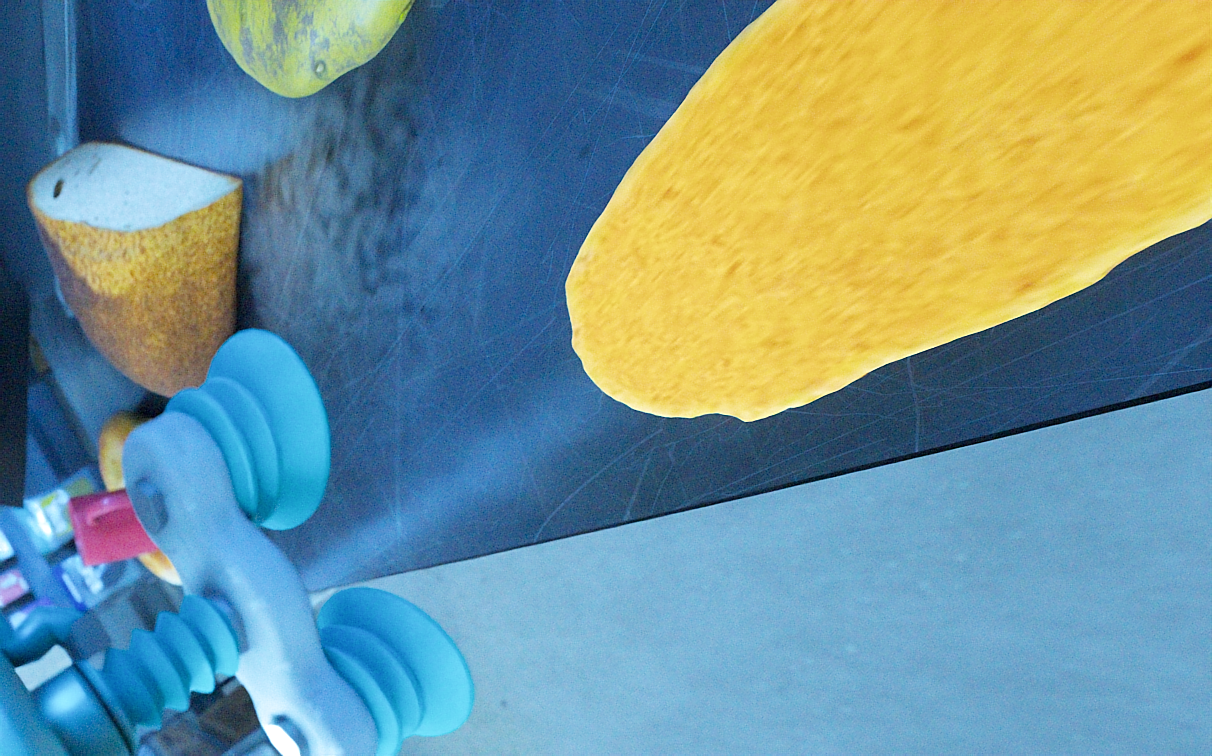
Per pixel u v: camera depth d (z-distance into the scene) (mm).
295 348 276
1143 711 814
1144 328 119
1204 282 115
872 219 123
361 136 198
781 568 940
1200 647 764
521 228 171
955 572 829
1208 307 116
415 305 209
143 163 295
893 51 116
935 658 889
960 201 118
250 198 254
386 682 76
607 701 1325
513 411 198
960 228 119
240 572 68
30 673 4483
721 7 132
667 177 138
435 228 190
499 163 169
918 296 124
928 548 831
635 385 159
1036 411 129
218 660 75
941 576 839
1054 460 742
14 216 425
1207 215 109
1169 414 695
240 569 68
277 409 72
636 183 141
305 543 370
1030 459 750
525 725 1604
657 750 1298
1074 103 110
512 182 168
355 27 165
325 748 74
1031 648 831
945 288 122
